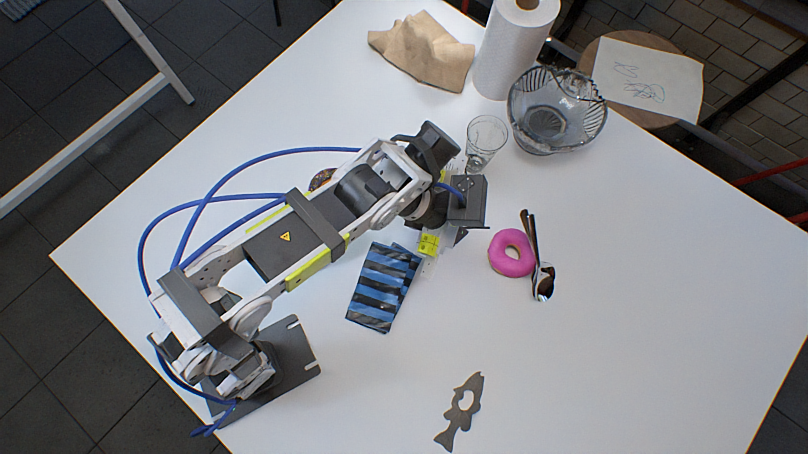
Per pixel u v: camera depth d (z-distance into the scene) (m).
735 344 0.800
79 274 0.848
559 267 0.849
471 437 0.750
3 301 1.613
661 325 0.812
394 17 1.058
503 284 0.838
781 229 0.874
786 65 1.355
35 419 1.480
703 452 0.742
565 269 0.848
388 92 0.986
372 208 0.460
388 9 1.067
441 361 0.791
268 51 1.990
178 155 0.934
